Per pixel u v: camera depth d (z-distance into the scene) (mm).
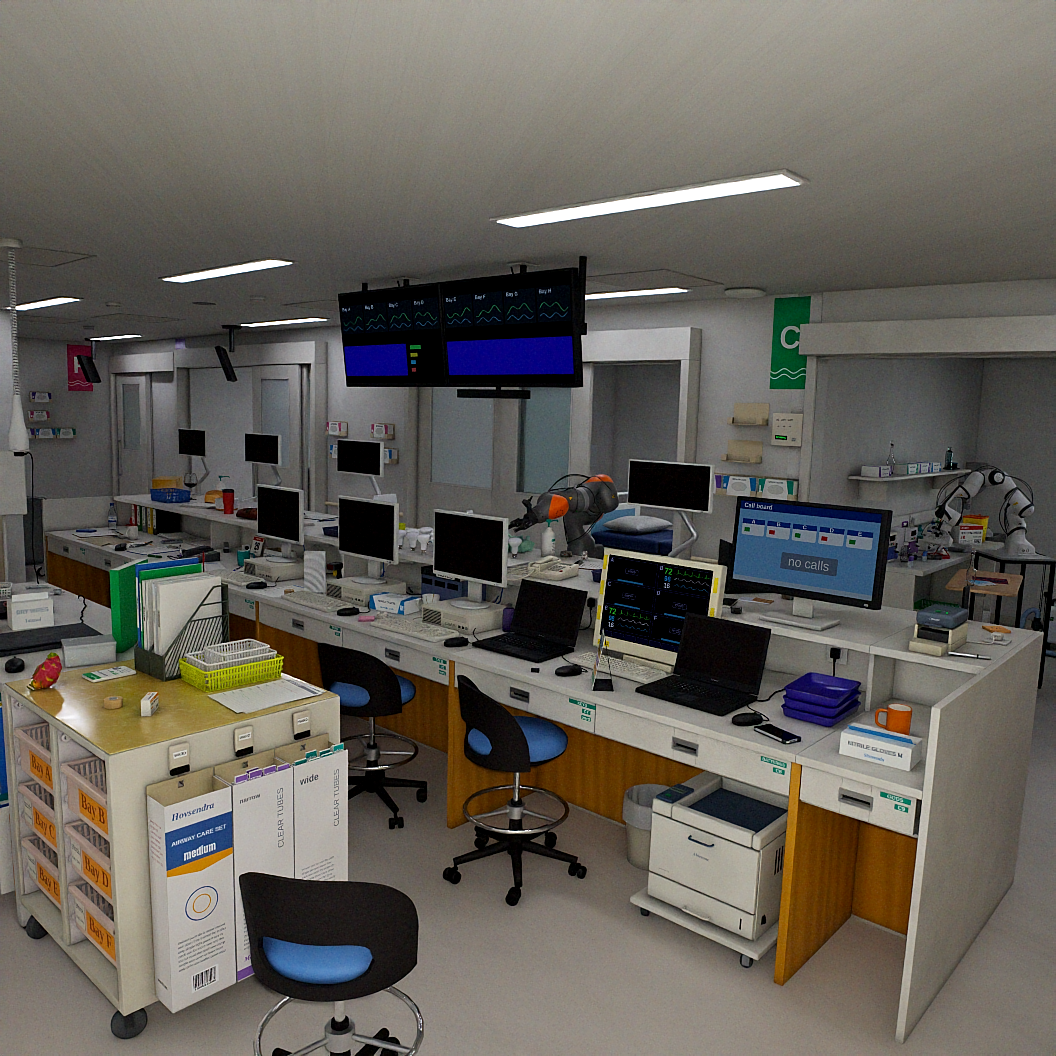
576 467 6547
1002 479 6066
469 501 7401
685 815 3084
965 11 1595
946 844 2665
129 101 2221
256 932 2002
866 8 1605
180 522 7035
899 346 4864
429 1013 2683
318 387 8585
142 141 2570
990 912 3267
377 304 5198
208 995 2507
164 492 6856
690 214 3357
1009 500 6163
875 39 1737
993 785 3043
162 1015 2622
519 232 3802
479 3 1644
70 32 1796
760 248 3986
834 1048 2567
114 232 3986
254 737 2655
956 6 1577
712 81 2000
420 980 2841
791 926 2849
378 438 8066
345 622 4277
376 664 3781
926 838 2496
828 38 1743
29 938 2970
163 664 2941
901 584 5754
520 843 3522
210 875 2467
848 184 2840
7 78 2060
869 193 2942
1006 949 3071
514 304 4490
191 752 2504
